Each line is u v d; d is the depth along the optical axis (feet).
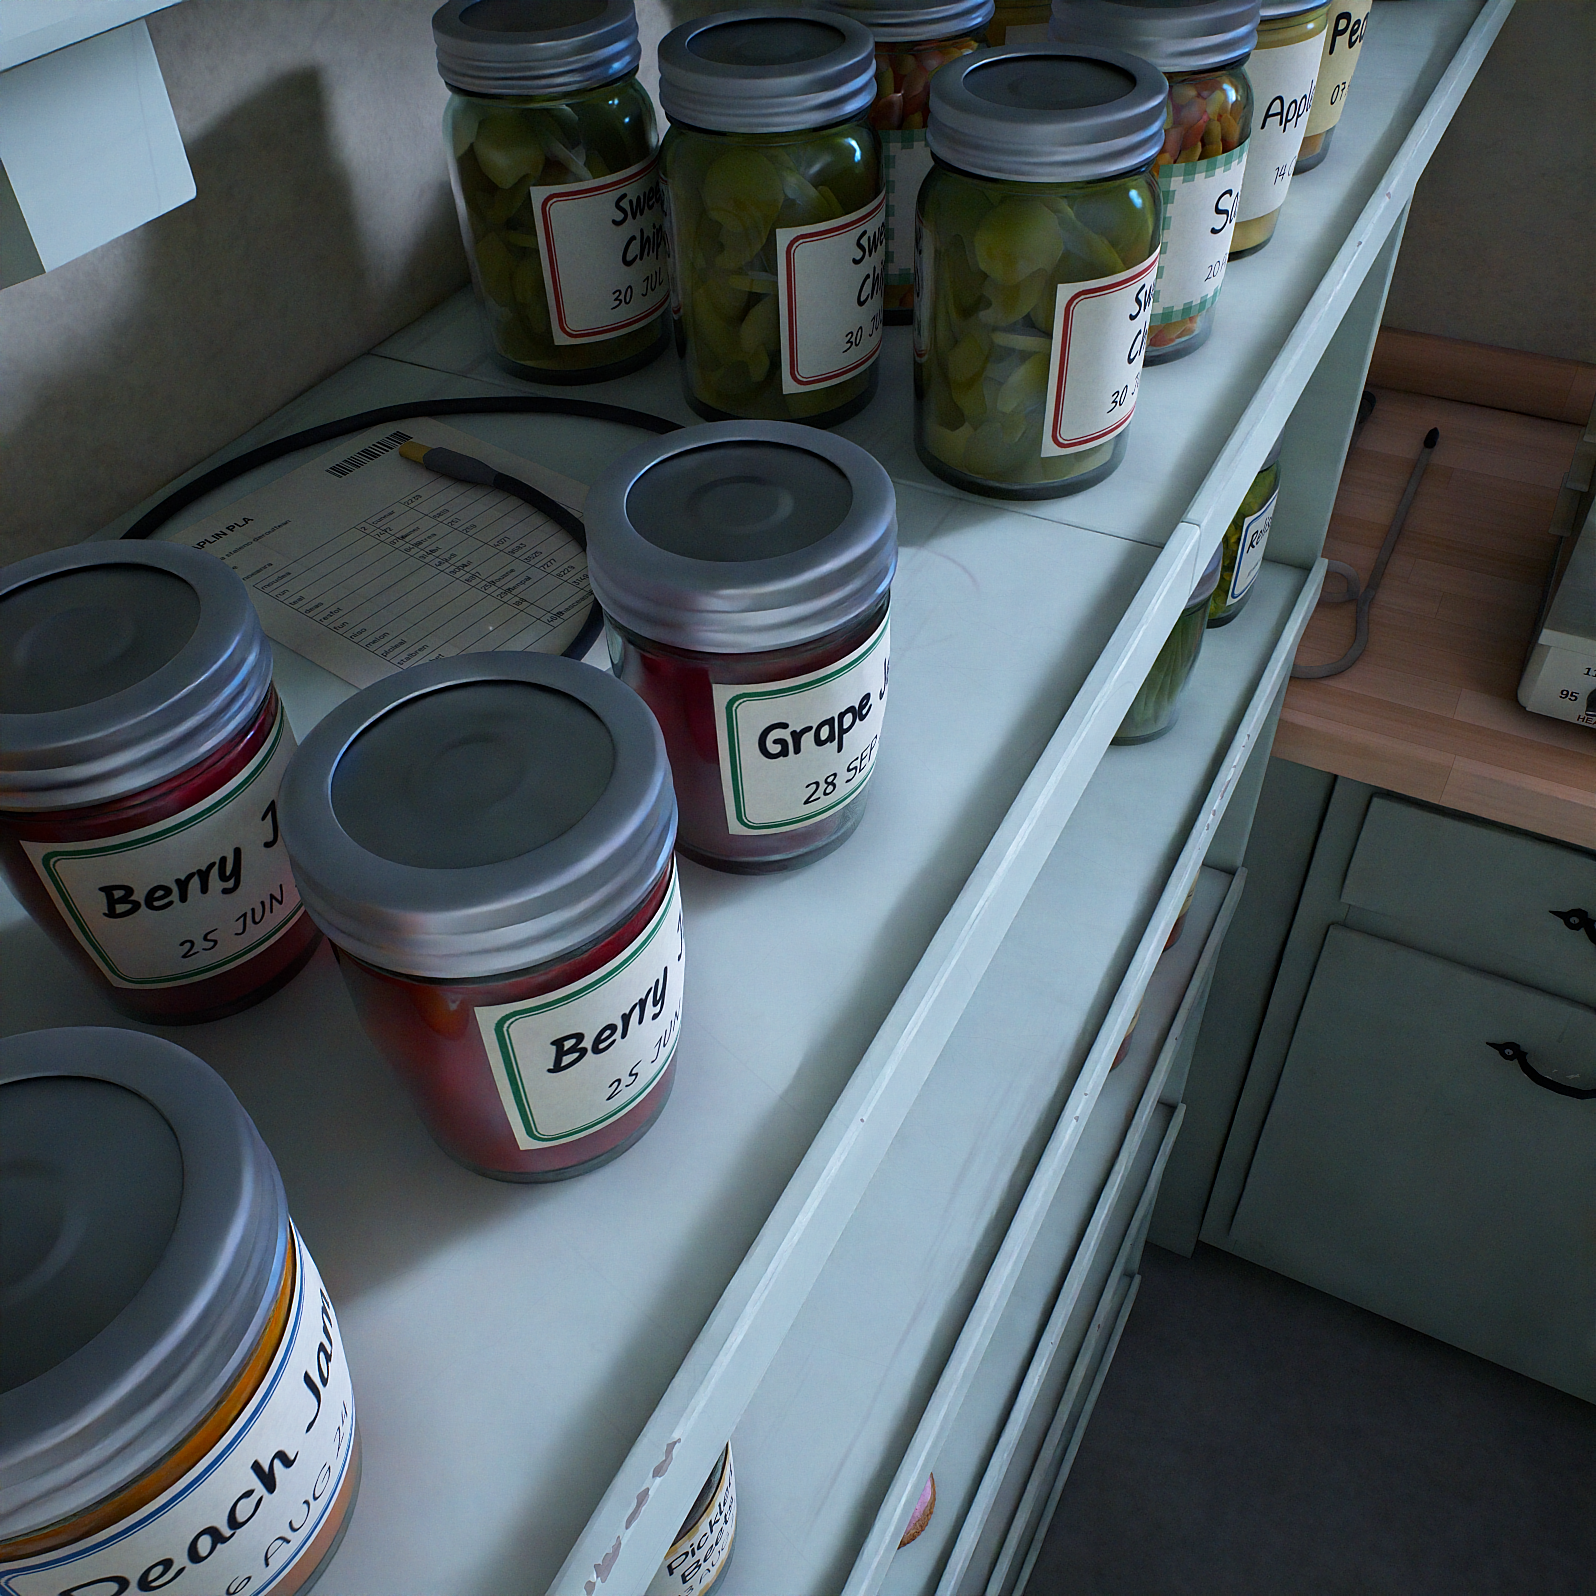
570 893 0.852
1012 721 1.425
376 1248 1.038
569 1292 1.009
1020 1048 2.343
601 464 1.799
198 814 1.038
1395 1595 4.909
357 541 1.689
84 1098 0.752
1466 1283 4.935
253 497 1.766
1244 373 1.908
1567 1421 5.305
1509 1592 4.904
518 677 0.978
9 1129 0.740
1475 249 4.645
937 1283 2.057
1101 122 1.419
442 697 0.978
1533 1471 5.183
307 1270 0.795
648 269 1.884
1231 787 2.785
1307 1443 5.280
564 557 1.651
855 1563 1.761
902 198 1.902
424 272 2.105
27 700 0.991
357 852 0.862
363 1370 0.973
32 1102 0.752
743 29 1.680
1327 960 4.314
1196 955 3.733
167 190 0.433
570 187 1.755
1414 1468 5.204
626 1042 0.975
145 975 1.119
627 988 0.944
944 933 1.181
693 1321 0.990
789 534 1.104
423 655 1.529
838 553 1.068
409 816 0.896
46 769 0.964
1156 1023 3.582
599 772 0.919
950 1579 2.651
